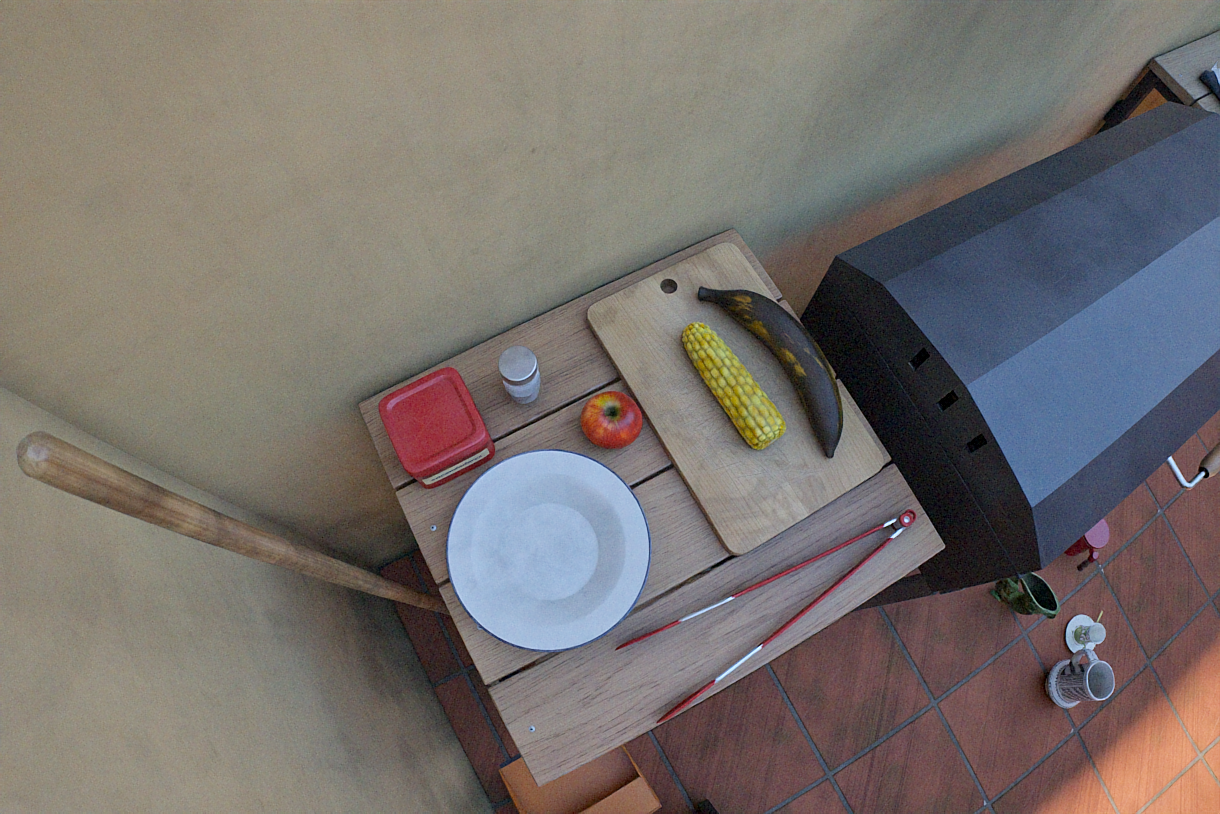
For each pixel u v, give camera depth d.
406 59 0.437
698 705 1.439
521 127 0.556
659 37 0.533
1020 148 1.184
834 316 0.850
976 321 0.698
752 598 0.742
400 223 0.588
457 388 0.744
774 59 0.627
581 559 0.753
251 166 0.446
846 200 1.017
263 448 0.805
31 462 0.257
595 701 0.706
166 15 0.314
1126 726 1.383
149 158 0.389
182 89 0.362
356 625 1.168
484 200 0.619
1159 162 0.800
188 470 0.753
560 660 0.720
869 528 0.767
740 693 1.447
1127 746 1.366
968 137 1.019
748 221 0.922
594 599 0.720
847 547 0.760
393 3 0.391
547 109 0.552
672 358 0.817
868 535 0.764
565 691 0.709
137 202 0.413
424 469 0.714
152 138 0.378
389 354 0.771
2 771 0.309
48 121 0.322
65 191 0.368
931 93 0.830
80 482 0.287
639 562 0.725
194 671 0.586
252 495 0.898
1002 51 0.806
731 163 0.767
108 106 0.339
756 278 0.854
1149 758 1.353
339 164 0.491
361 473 1.025
